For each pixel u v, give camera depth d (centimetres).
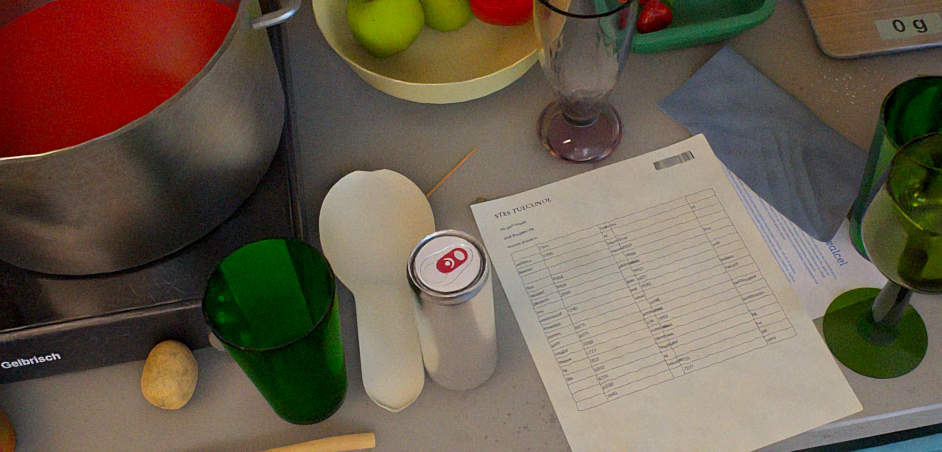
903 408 82.6
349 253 90.9
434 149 97.8
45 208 76.5
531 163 96.5
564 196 94.3
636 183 94.7
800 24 103.9
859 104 98.4
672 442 81.9
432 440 82.9
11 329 82.3
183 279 83.9
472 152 97.3
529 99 100.4
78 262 82.5
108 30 94.5
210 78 76.1
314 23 106.8
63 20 95.4
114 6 96.0
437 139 98.4
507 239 92.3
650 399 83.8
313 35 105.9
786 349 85.6
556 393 84.5
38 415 85.5
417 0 99.6
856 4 102.6
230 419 84.6
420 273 73.9
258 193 88.0
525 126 98.8
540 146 97.5
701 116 98.0
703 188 94.1
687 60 102.1
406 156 97.5
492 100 100.6
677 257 90.5
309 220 94.3
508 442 82.6
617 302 88.5
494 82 94.4
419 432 83.3
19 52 93.5
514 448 82.3
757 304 87.7
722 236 91.4
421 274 73.9
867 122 97.3
